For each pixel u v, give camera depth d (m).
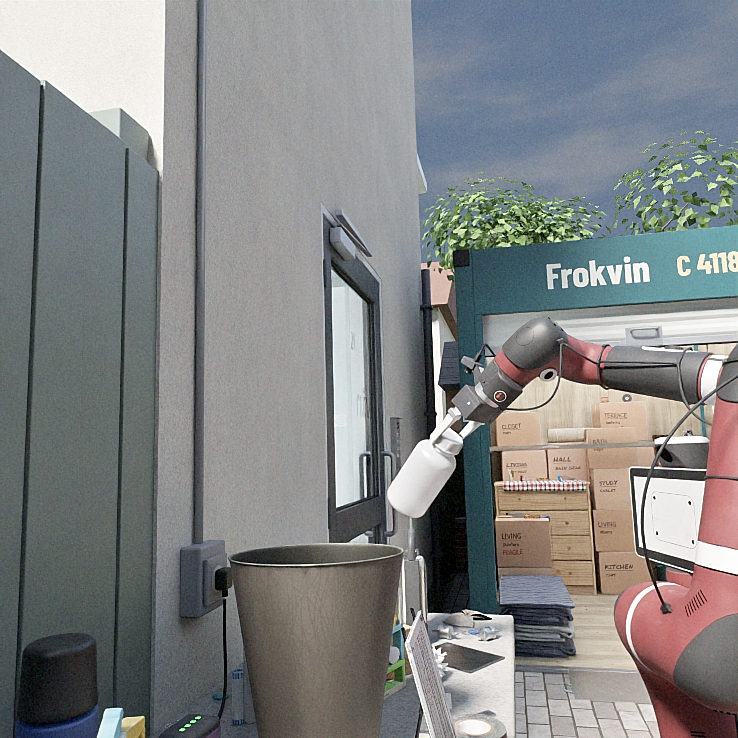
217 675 1.267
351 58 2.815
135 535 1.032
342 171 2.534
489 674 1.258
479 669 1.288
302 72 2.068
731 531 0.812
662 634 0.869
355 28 2.936
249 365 1.510
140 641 1.029
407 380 3.890
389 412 3.246
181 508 1.166
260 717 0.890
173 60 1.228
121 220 1.048
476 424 1.316
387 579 0.914
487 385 1.200
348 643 0.871
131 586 1.014
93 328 0.961
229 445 1.379
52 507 0.850
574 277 3.717
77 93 1.227
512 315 3.838
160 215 1.155
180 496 1.164
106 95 1.212
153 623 1.063
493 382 1.191
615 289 3.660
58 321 0.881
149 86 1.193
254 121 1.628
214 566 1.176
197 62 1.328
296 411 1.826
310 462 1.927
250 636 0.896
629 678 3.326
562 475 5.771
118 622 0.977
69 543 0.878
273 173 1.746
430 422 4.557
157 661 1.062
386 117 3.656
